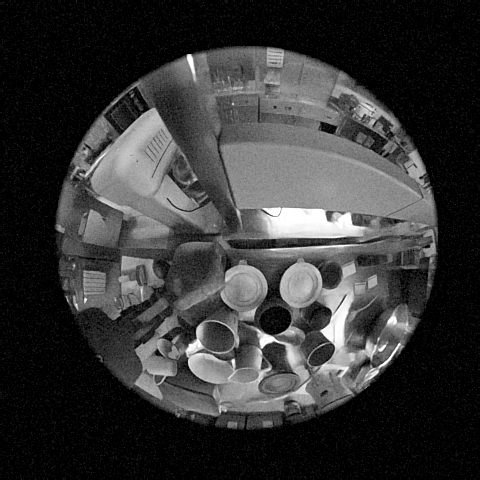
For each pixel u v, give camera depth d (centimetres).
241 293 24.5
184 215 43.4
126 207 148.7
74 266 32.9
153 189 23.4
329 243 97.7
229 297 24.5
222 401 18.3
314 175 8.4
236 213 17.7
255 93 71.5
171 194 33.6
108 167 11.4
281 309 26.0
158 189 25.7
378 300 24.8
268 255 31.9
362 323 23.7
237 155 6.9
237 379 15.7
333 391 10.5
